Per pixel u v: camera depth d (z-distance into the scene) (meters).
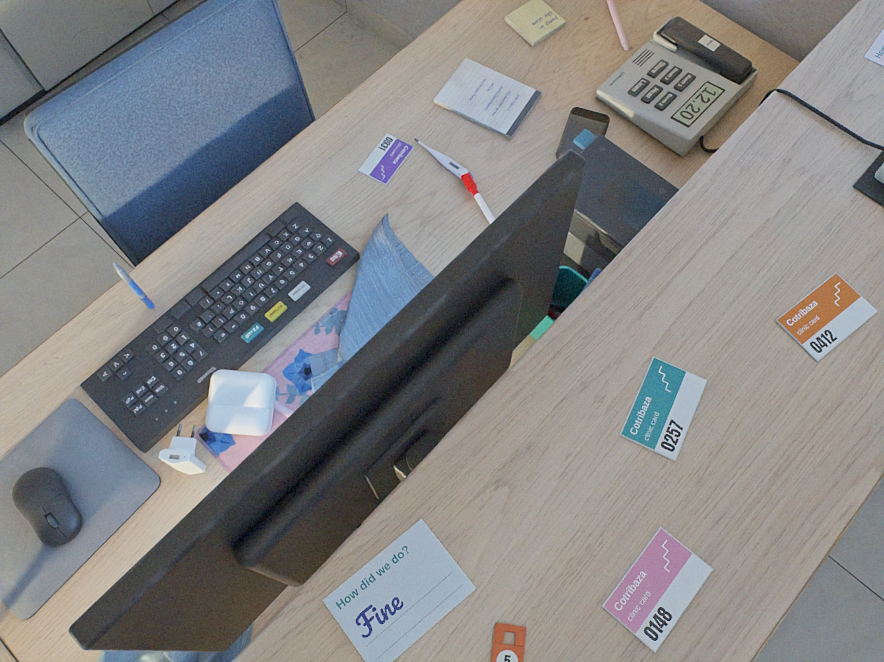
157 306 1.128
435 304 0.615
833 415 0.699
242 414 1.013
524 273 0.752
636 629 0.625
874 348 0.725
